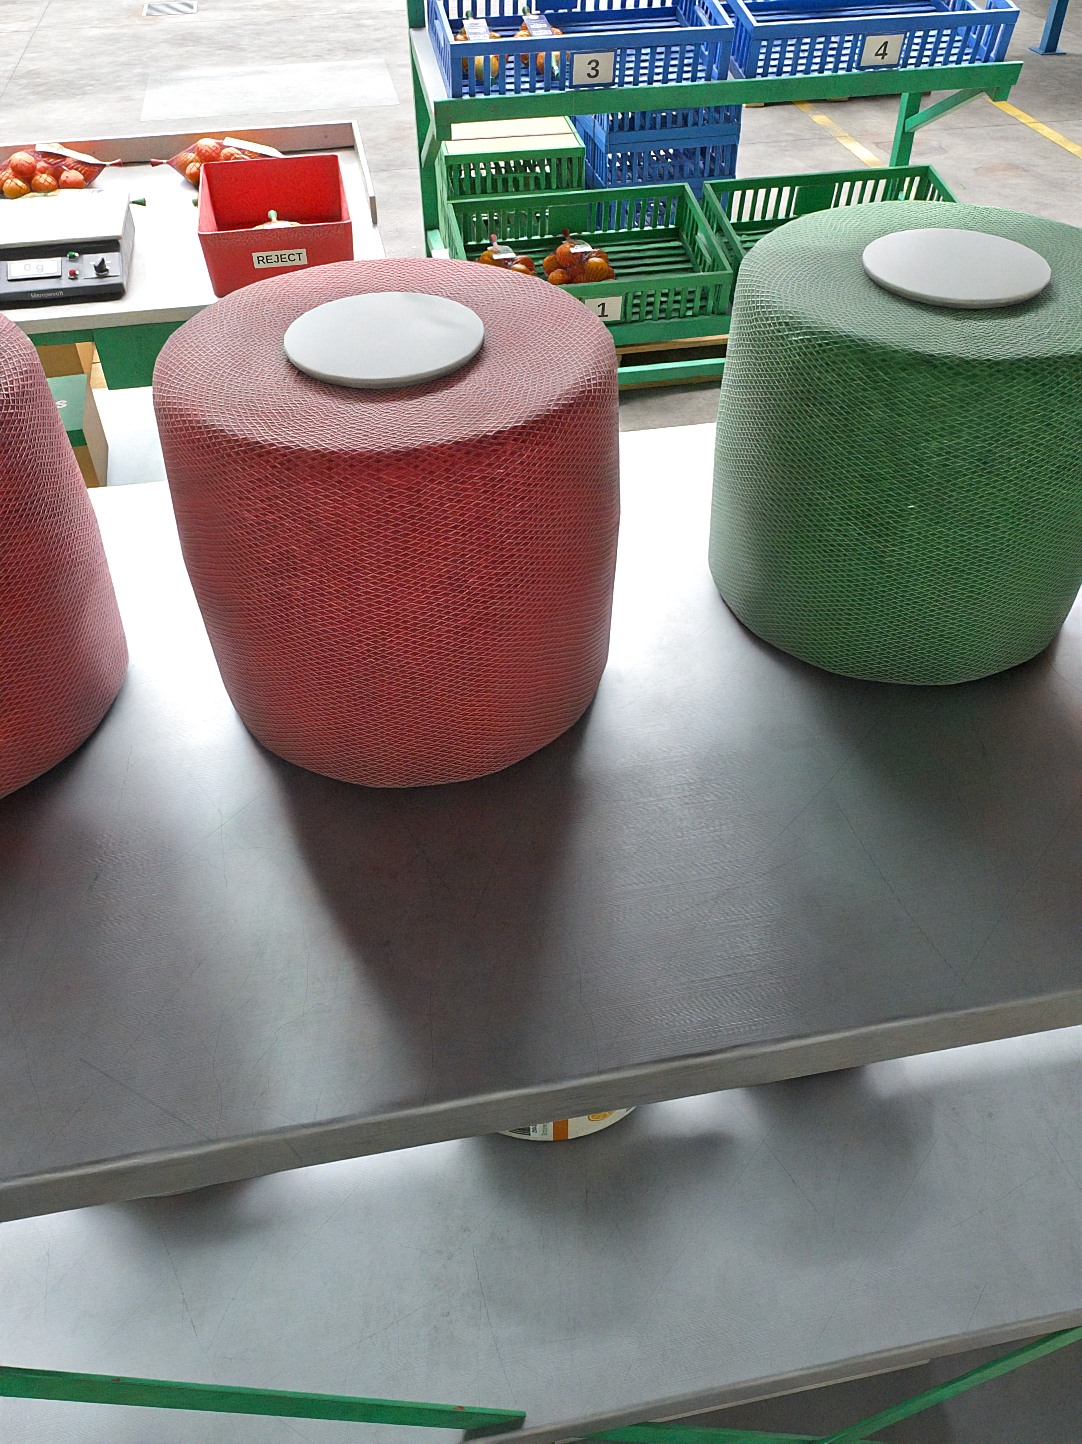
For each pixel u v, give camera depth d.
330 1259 0.787
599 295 2.632
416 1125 0.440
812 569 0.571
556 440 0.457
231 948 0.488
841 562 0.558
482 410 0.456
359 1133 0.436
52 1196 0.425
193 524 0.490
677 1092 0.461
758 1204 0.812
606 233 2.939
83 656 0.552
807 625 0.594
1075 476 0.521
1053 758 0.565
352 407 0.460
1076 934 0.489
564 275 2.751
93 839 0.533
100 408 3.122
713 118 3.509
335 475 0.434
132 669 0.621
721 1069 0.455
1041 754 0.567
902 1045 0.470
